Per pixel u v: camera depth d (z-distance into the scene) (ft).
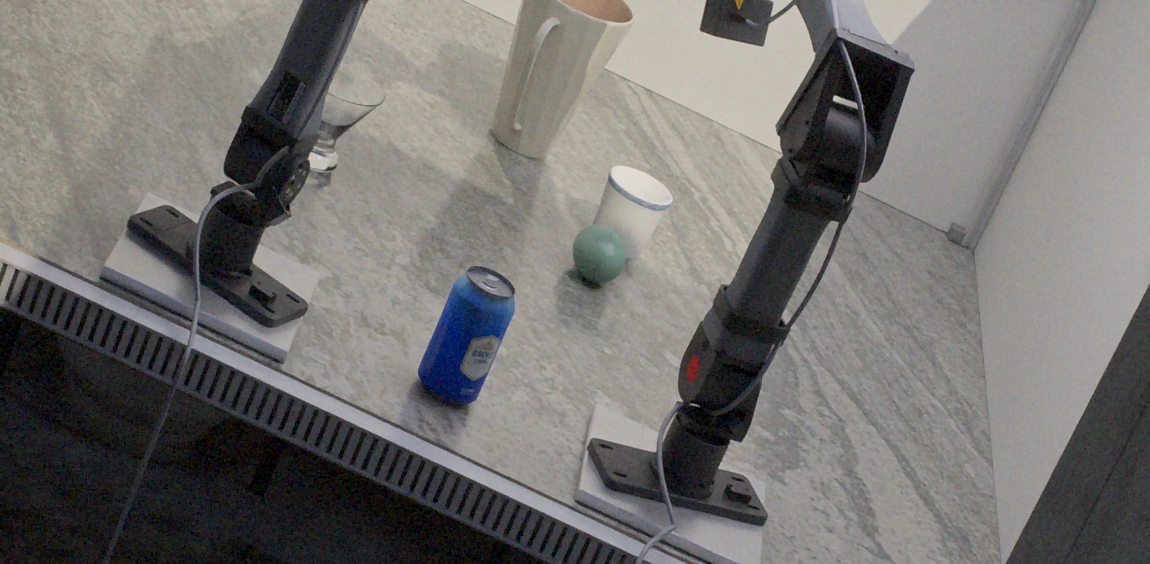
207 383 9.463
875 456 10.963
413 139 11.610
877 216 13.153
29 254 9.474
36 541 13.831
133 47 11.191
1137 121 11.273
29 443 14.533
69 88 10.637
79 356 14.698
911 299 12.475
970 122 13.177
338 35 9.540
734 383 9.768
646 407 10.471
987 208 13.251
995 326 12.272
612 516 9.648
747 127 13.276
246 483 15.115
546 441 9.914
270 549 14.676
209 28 11.668
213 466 15.116
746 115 13.258
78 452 14.661
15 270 9.400
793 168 9.490
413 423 9.613
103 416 14.817
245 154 9.651
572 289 11.055
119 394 14.635
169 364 9.452
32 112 10.338
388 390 9.732
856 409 11.253
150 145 10.527
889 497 10.712
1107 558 4.664
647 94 13.200
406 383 9.830
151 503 14.556
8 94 10.377
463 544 15.551
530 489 9.597
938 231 13.333
